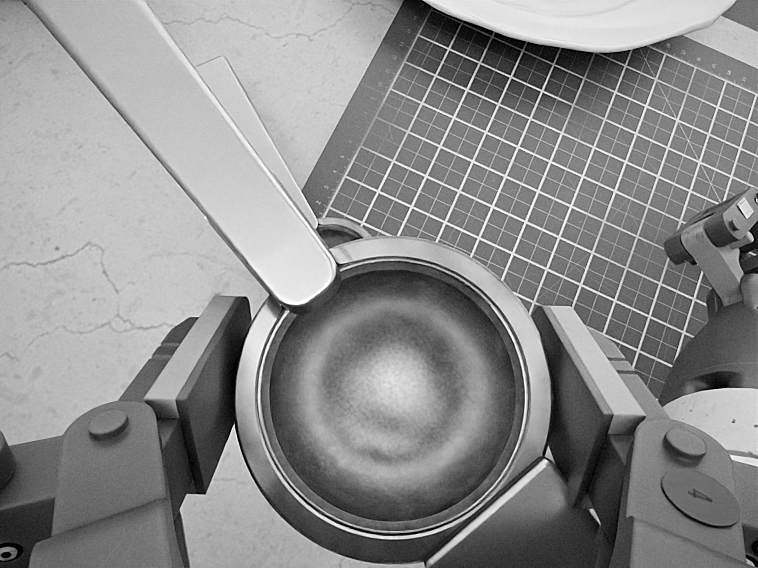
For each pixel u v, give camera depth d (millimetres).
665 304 322
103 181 315
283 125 333
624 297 321
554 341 95
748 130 356
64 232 306
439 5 314
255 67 341
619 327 317
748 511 63
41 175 313
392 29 352
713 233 185
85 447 64
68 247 304
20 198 309
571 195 334
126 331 296
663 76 360
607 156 343
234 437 288
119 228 309
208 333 91
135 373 291
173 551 50
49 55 331
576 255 325
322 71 344
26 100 323
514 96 348
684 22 331
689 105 357
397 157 331
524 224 327
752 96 362
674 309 322
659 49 365
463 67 350
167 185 318
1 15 335
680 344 317
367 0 359
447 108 342
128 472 60
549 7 355
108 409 68
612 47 317
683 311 322
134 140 323
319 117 336
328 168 325
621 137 347
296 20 351
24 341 291
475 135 339
